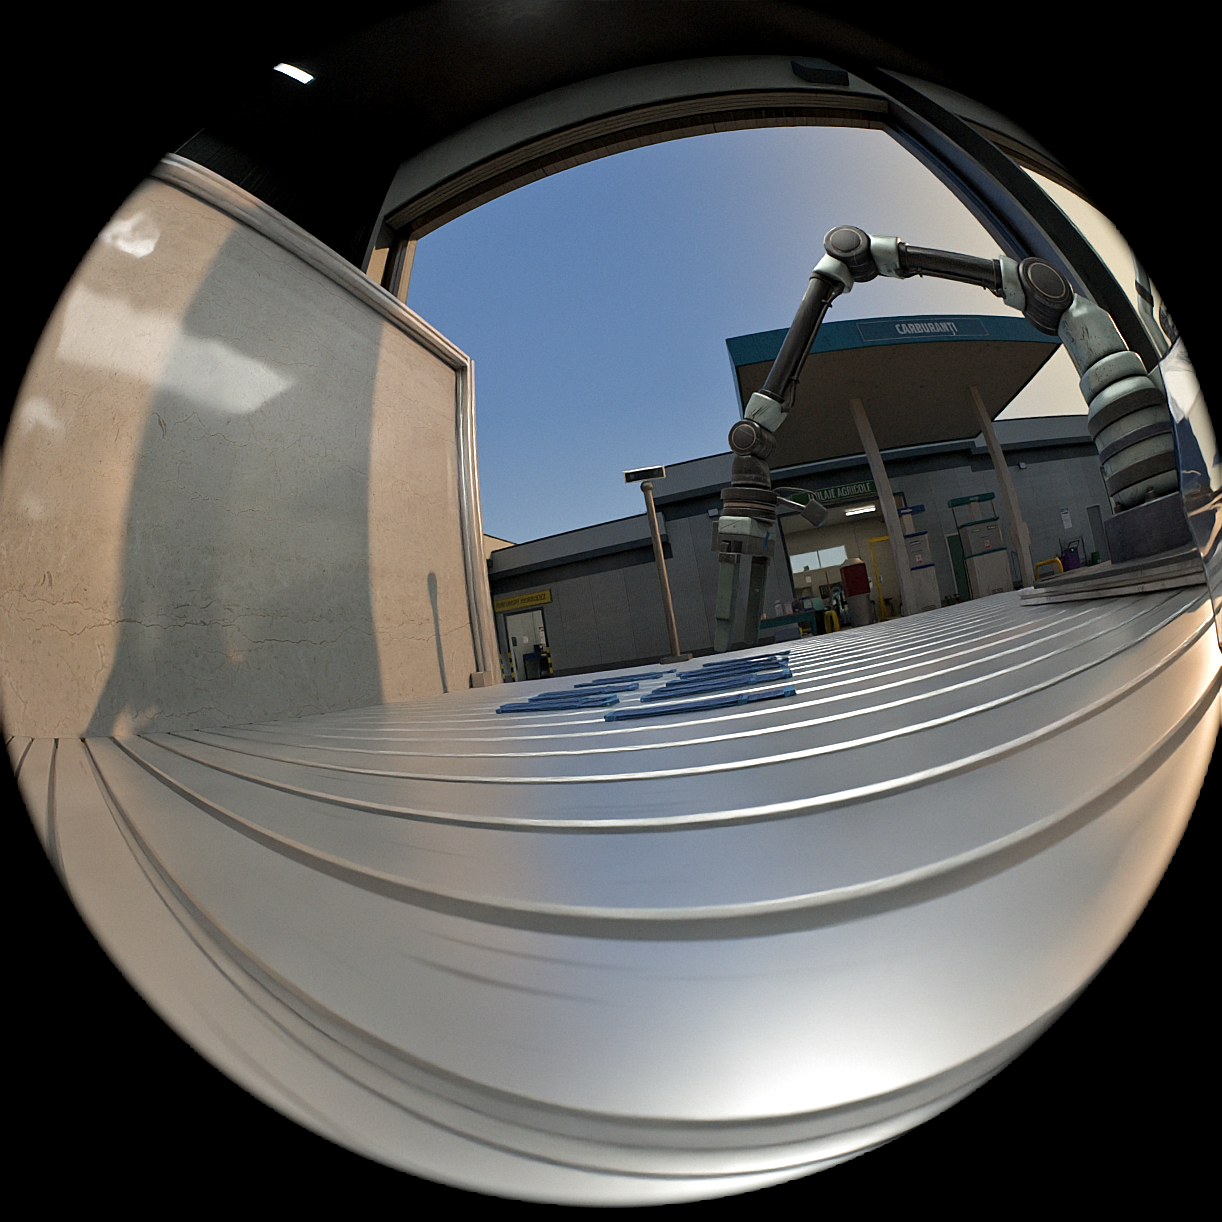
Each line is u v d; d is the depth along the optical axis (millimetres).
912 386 5993
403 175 1750
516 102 1531
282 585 587
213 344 427
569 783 177
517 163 1601
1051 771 60
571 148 1540
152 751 209
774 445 505
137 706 297
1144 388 123
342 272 680
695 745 200
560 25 811
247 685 487
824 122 1193
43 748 93
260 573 546
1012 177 659
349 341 764
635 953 55
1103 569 213
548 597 13277
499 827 132
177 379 370
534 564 13227
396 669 819
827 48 726
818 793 109
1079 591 263
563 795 153
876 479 6424
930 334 4505
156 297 277
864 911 56
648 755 197
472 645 1092
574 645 12986
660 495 12122
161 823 84
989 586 5827
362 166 1708
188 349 378
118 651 283
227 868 71
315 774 197
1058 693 100
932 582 6231
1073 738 66
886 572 16550
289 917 57
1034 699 108
